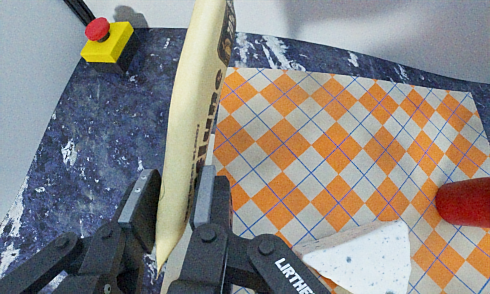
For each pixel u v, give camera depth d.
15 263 0.250
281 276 0.057
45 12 0.277
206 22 0.081
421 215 0.238
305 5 0.270
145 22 0.356
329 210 0.252
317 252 0.176
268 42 0.338
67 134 0.311
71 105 0.329
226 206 0.089
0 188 0.262
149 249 0.089
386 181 0.256
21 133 0.277
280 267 0.059
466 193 0.197
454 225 0.230
